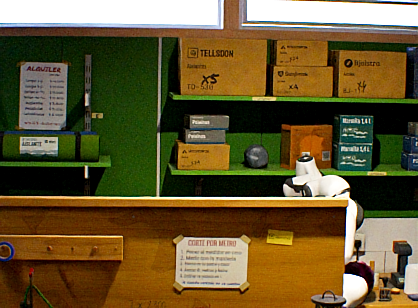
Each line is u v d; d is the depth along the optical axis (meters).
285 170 4.443
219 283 3.018
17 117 4.546
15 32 4.511
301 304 3.051
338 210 3.030
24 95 4.538
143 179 4.633
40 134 4.333
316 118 4.669
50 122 4.562
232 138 4.655
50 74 4.539
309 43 4.360
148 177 4.634
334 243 3.040
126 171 4.621
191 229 2.993
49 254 2.944
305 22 4.664
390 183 4.751
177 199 2.967
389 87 4.411
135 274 2.992
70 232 2.959
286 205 3.001
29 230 2.947
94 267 2.978
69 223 2.956
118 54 4.560
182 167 4.392
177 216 2.985
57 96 4.553
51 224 2.951
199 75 4.324
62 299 2.979
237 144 4.660
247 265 3.021
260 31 4.618
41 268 2.963
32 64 4.526
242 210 3.002
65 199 2.935
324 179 4.007
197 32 4.591
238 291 3.028
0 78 4.519
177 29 4.581
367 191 4.744
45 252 2.942
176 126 4.624
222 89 4.339
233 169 4.445
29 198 2.925
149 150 4.621
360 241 4.717
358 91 4.402
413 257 4.812
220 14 4.666
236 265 3.017
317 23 4.670
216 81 4.333
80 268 2.974
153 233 2.983
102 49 4.550
